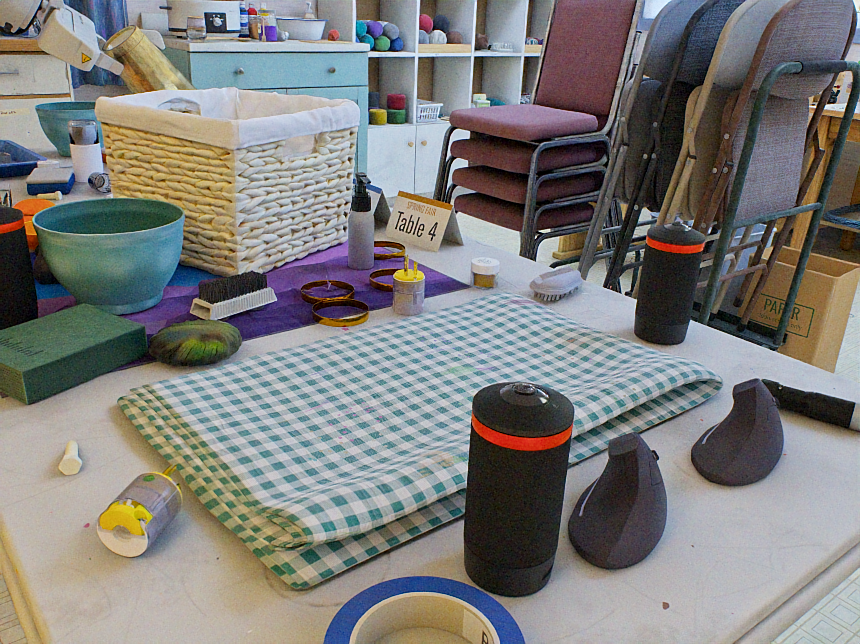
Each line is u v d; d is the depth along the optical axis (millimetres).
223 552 512
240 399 683
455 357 788
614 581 501
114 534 500
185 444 610
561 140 2405
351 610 435
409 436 640
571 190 2551
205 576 490
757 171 1983
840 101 3900
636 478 518
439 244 1156
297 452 607
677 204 2007
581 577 503
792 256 2558
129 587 478
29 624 471
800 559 529
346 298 938
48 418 663
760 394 607
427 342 818
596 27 2587
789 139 2045
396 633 452
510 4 4582
